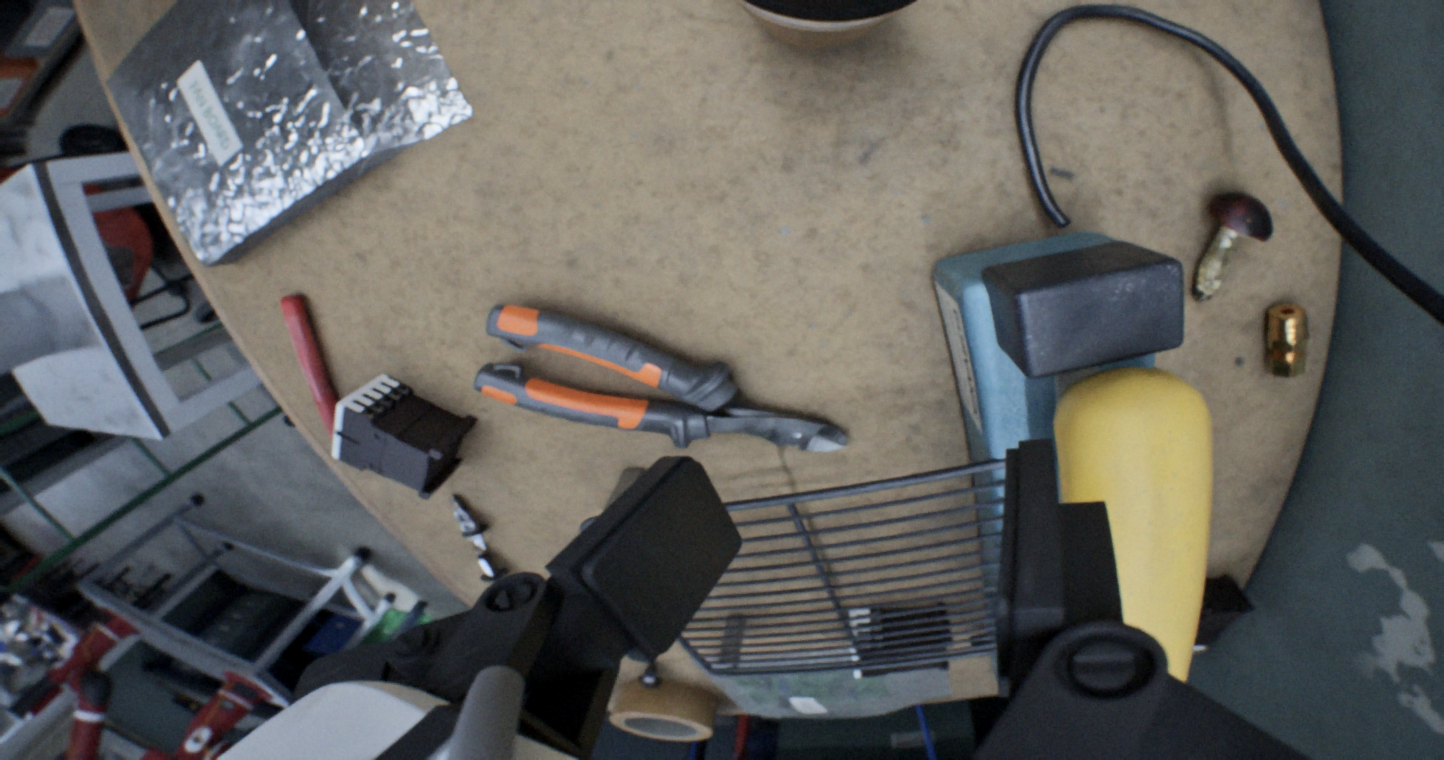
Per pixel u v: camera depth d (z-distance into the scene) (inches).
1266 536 11.84
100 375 13.94
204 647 49.12
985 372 7.99
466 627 2.73
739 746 59.77
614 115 8.78
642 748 66.40
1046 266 6.55
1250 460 10.59
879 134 8.42
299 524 75.04
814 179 8.98
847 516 12.81
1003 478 8.96
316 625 85.33
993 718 55.70
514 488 13.79
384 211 10.20
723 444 12.09
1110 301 5.85
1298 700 9.54
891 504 9.37
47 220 10.73
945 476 8.91
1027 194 8.54
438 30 8.14
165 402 15.41
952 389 10.70
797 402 11.30
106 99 40.54
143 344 14.60
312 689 2.61
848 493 9.34
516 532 14.80
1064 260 6.58
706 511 4.16
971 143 8.25
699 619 12.11
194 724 42.08
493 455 13.26
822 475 12.22
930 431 11.27
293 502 71.78
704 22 7.76
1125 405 5.42
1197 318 9.10
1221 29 6.24
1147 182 8.00
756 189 9.20
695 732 18.41
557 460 13.02
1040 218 8.72
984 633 15.09
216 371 59.52
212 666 51.35
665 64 8.22
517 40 8.17
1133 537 5.48
